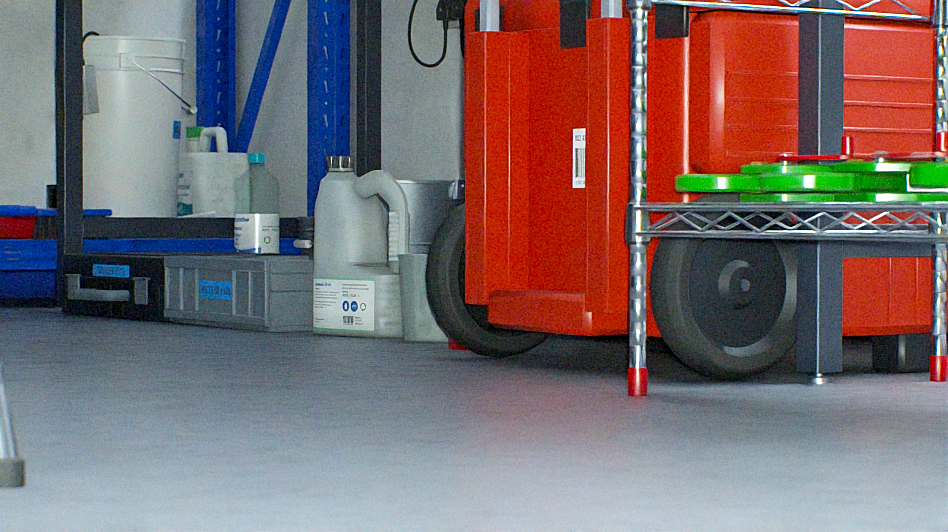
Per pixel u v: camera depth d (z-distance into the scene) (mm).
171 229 4790
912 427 2247
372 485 1759
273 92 5602
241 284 4029
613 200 2875
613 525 1539
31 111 5523
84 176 5186
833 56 2813
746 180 2530
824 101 2807
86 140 5178
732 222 2843
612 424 2268
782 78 2858
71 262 4602
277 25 5456
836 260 2822
